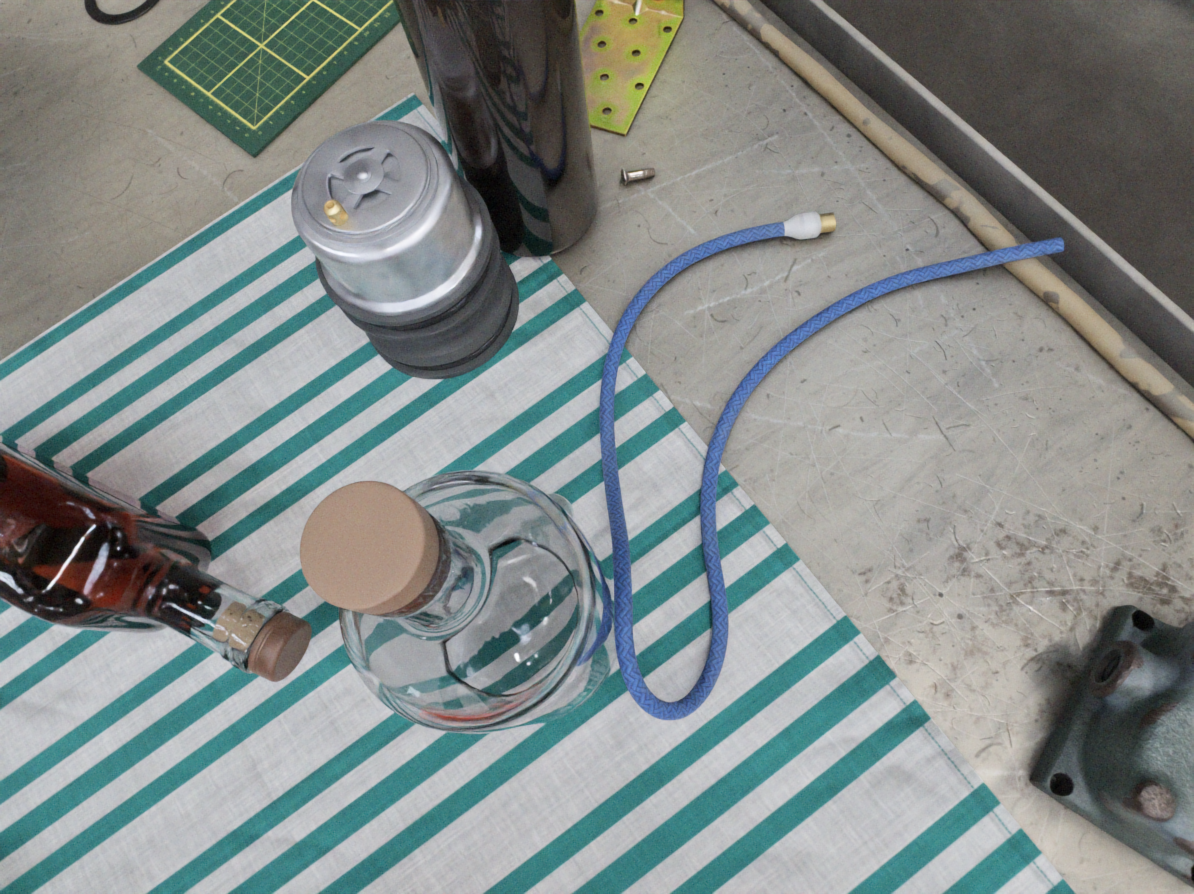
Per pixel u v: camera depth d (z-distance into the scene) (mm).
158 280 476
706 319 428
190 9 548
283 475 425
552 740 368
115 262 485
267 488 424
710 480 391
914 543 379
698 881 342
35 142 525
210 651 399
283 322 456
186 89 521
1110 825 321
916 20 1481
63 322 474
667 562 388
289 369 446
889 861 337
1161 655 322
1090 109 1379
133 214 495
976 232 424
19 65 550
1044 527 375
